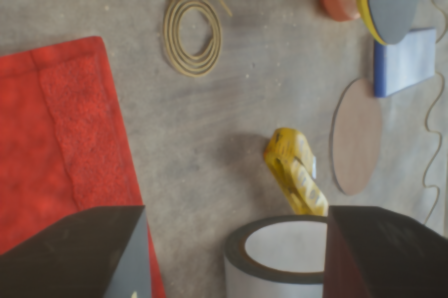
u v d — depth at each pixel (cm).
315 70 41.1
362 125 49.9
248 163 34.8
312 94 41.1
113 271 7.2
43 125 21.4
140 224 9.1
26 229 21.3
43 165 21.6
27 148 20.9
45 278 7.1
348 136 47.4
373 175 54.3
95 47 23.0
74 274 7.1
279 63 36.6
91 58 22.9
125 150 25.2
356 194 50.6
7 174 20.3
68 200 22.8
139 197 26.3
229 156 32.9
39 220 21.7
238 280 28.8
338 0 39.0
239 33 32.3
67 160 22.5
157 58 26.8
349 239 8.2
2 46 20.0
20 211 21.0
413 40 55.6
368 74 50.0
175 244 29.6
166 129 27.9
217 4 30.2
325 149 44.2
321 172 44.1
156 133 27.3
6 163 20.2
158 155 27.7
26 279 7.0
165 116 27.8
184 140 29.2
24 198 21.0
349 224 8.7
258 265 28.9
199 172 30.7
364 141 50.8
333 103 44.4
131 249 8.3
